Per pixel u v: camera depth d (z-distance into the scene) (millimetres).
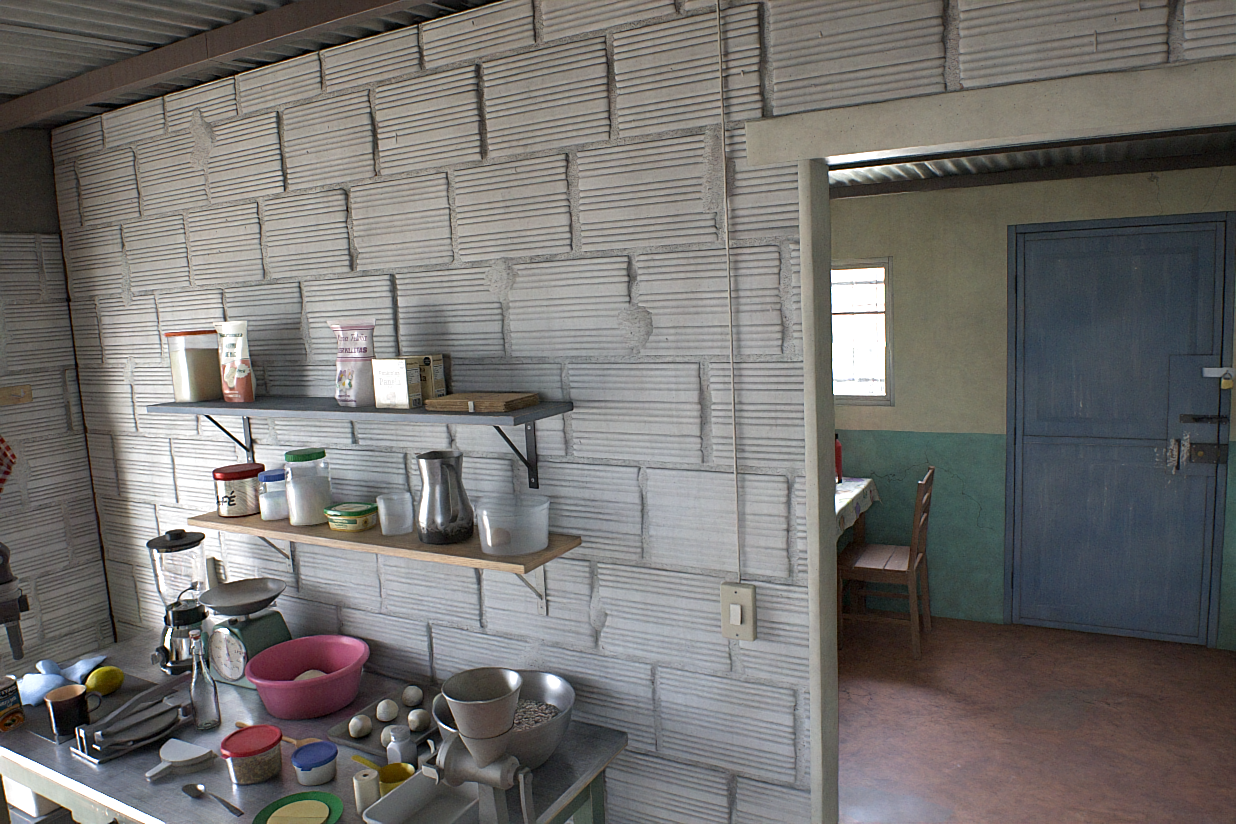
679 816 1891
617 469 1839
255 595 2361
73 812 1883
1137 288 3973
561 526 1935
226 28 1800
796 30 1526
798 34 1525
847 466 4776
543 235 1844
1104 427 4132
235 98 2255
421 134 1964
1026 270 4203
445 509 1880
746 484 1700
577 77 1748
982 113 1393
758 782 1783
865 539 4784
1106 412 4113
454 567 2105
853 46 1484
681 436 1753
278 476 2167
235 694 2203
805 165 1547
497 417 1694
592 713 1968
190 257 2440
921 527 4183
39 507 2716
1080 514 4233
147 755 1902
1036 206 4128
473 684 1535
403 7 1601
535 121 1813
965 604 4570
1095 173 3839
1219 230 3774
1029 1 1338
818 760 1702
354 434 2218
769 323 1631
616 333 1793
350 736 1957
